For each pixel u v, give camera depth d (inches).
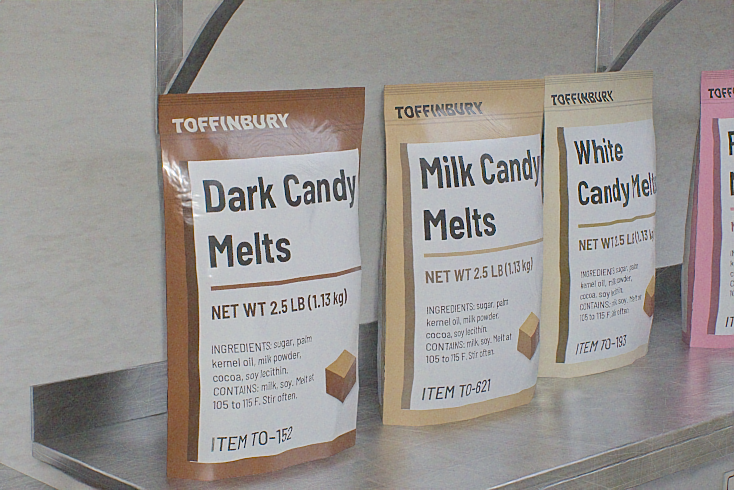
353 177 41.38
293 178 39.73
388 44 49.99
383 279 44.31
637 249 51.42
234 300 38.75
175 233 38.40
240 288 38.80
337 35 48.41
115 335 44.05
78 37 41.89
